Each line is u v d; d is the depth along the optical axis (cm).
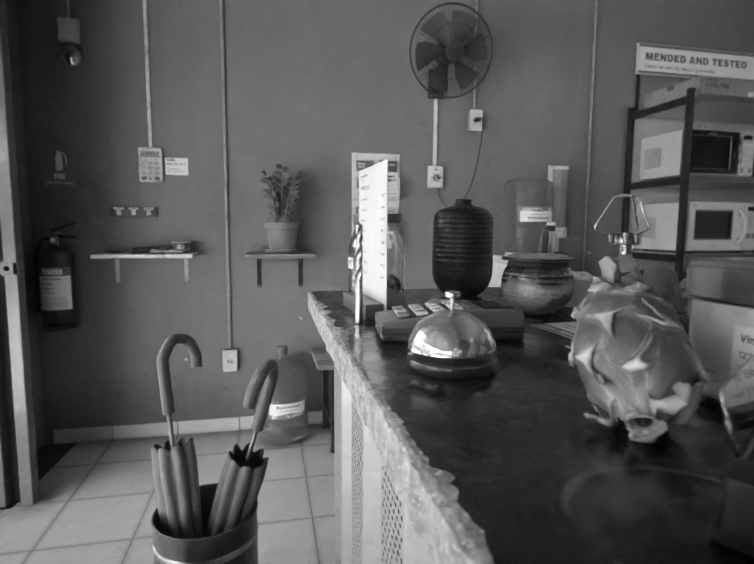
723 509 19.3
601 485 24.4
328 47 262.4
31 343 240.6
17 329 190.3
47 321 232.6
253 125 258.4
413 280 285.5
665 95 282.8
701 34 308.7
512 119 288.2
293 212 252.0
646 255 290.3
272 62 257.2
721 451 28.2
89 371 253.9
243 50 253.7
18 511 193.6
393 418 33.0
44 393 250.5
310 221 269.7
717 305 34.5
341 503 85.0
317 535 179.5
